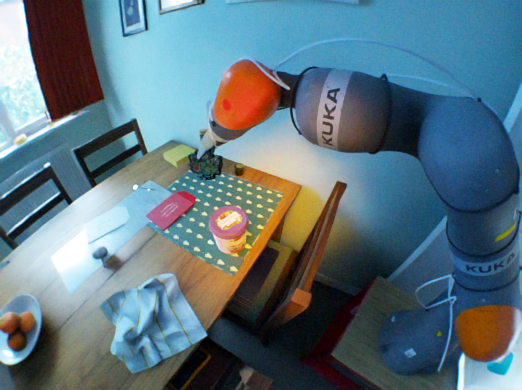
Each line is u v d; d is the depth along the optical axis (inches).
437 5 11.56
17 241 35.73
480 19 9.59
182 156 33.60
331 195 24.34
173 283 18.85
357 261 37.82
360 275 39.74
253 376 8.76
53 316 13.09
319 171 31.22
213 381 18.29
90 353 11.63
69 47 37.06
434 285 23.47
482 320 7.09
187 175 34.63
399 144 10.70
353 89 9.26
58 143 46.56
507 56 9.57
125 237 23.37
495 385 15.75
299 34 21.18
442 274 21.73
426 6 12.28
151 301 16.78
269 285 30.11
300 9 19.20
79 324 13.51
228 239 20.28
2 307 10.90
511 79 10.37
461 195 6.21
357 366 17.05
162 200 29.37
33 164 38.17
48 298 14.43
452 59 13.74
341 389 24.58
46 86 35.71
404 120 9.67
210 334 37.07
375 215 29.96
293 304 13.04
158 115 44.41
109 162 37.11
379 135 9.82
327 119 10.30
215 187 32.35
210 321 16.60
